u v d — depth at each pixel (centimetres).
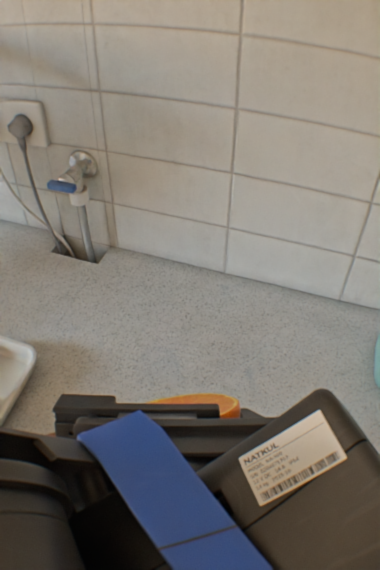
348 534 8.9
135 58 56.8
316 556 9.0
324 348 66.1
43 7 55.3
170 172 67.6
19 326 69.5
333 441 10.2
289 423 11.1
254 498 10.5
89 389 61.5
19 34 59.3
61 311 71.8
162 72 57.0
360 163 55.9
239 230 70.5
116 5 52.4
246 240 71.3
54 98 65.3
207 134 61.2
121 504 11.0
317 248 67.5
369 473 9.4
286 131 56.8
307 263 70.1
